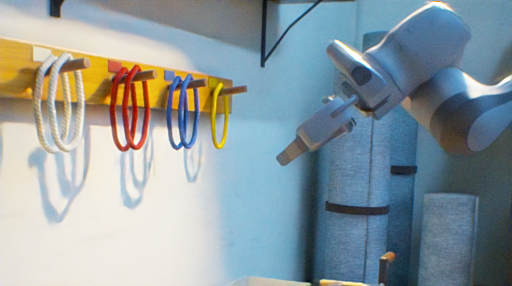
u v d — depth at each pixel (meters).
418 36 0.990
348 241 2.118
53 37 1.122
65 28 1.147
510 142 2.554
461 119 0.988
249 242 1.922
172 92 1.365
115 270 1.336
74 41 1.171
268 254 2.060
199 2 1.555
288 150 1.024
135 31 1.334
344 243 2.123
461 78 1.028
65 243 1.191
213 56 1.638
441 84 1.028
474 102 0.983
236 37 1.744
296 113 2.184
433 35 0.987
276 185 2.075
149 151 1.413
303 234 2.339
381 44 1.021
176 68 1.486
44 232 1.139
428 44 0.989
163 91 1.381
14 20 1.040
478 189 2.614
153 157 1.429
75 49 1.175
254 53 1.852
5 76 0.987
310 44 2.253
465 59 2.585
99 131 1.254
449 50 1.001
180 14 1.483
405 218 2.458
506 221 2.587
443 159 2.651
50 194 1.145
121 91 1.250
